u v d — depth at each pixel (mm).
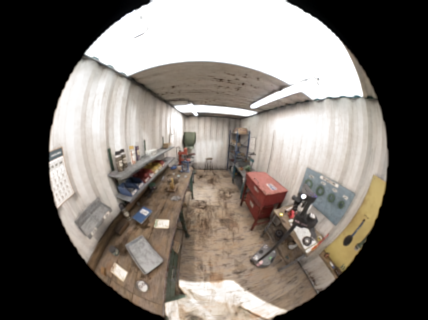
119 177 485
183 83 970
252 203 1694
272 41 223
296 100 989
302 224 412
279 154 1698
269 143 2008
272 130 1895
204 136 3992
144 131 1113
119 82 401
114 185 538
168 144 1692
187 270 640
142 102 928
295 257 528
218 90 1241
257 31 178
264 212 1458
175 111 2328
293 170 1287
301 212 450
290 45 190
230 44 347
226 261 855
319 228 538
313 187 827
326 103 544
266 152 2122
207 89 1212
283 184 1503
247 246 1107
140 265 202
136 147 827
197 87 1131
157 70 584
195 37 274
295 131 1224
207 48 393
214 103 1963
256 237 1269
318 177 769
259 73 661
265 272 562
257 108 1938
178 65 573
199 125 3850
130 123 790
